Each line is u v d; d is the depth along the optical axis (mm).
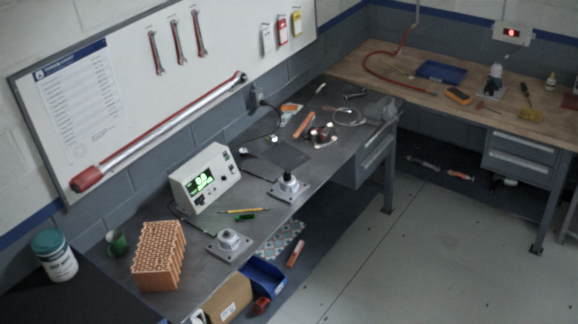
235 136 2769
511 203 3168
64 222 1982
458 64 3292
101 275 1873
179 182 2203
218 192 2355
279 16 2715
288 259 2932
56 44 1720
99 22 1836
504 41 3095
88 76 1844
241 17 2464
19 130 1696
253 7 2514
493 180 3334
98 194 2092
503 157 2820
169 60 2166
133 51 1987
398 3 3422
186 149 2472
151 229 2043
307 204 3310
